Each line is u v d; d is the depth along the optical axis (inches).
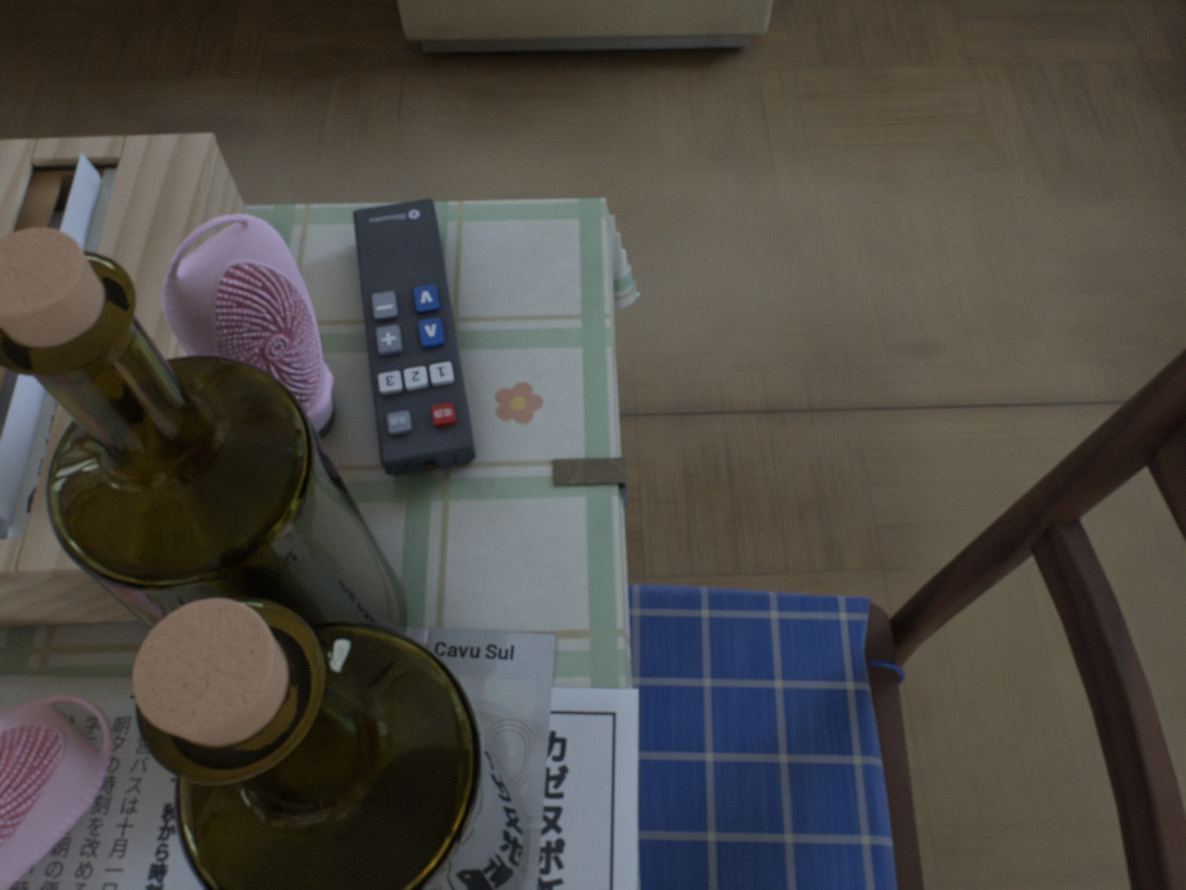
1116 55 69.23
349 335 21.95
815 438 54.29
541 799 17.22
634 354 56.88
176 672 7.52
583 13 64.18
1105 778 45.71
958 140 65.19
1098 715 21.83
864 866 25.68
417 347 20.68
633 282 28.01
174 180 20.63
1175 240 61.21
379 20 70.51
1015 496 52.66
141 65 68.14
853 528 51.71
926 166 64.06
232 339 16.96
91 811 17.09
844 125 65.79
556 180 63.28
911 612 29.38
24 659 18.39
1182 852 19.27
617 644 18.60
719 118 66.03
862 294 59.05
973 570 25.93
